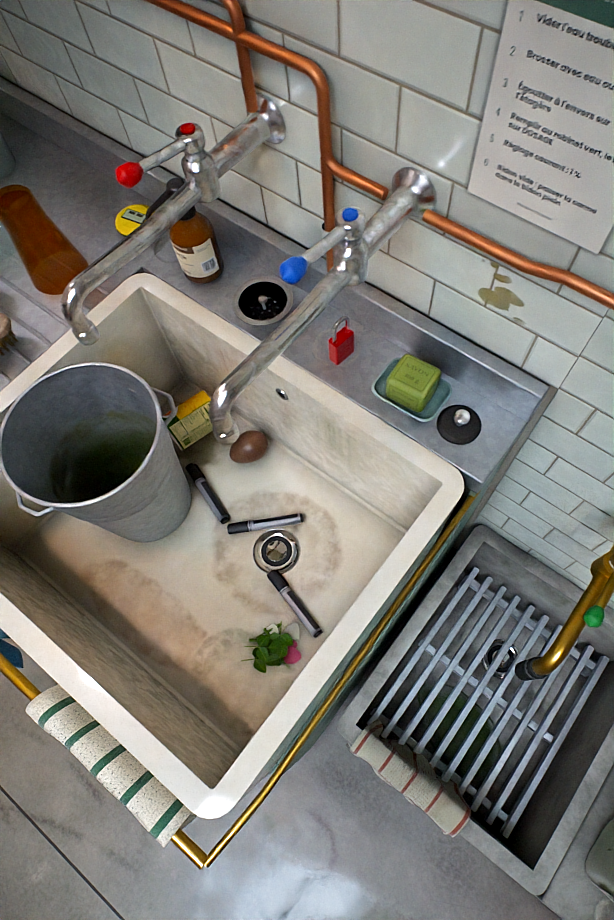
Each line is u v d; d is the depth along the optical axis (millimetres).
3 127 1119
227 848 1402
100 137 992
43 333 919
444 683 1273
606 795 1051
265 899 1358
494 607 1333
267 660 946
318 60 597
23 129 1114
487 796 1284
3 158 1084
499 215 604
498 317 725
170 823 678
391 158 636
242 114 734
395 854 1383
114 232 999
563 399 769
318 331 899
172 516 1004
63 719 729
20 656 896
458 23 480
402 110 580
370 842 1395
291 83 644
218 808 645
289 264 524
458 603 1453
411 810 1417
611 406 721
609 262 565
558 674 1377
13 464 822
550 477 942
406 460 808
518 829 1183
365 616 721
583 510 956
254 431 1077
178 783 656
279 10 580
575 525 1012
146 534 1000
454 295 746
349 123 636
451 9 475
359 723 1349
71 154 1081
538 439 879
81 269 969
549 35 442
